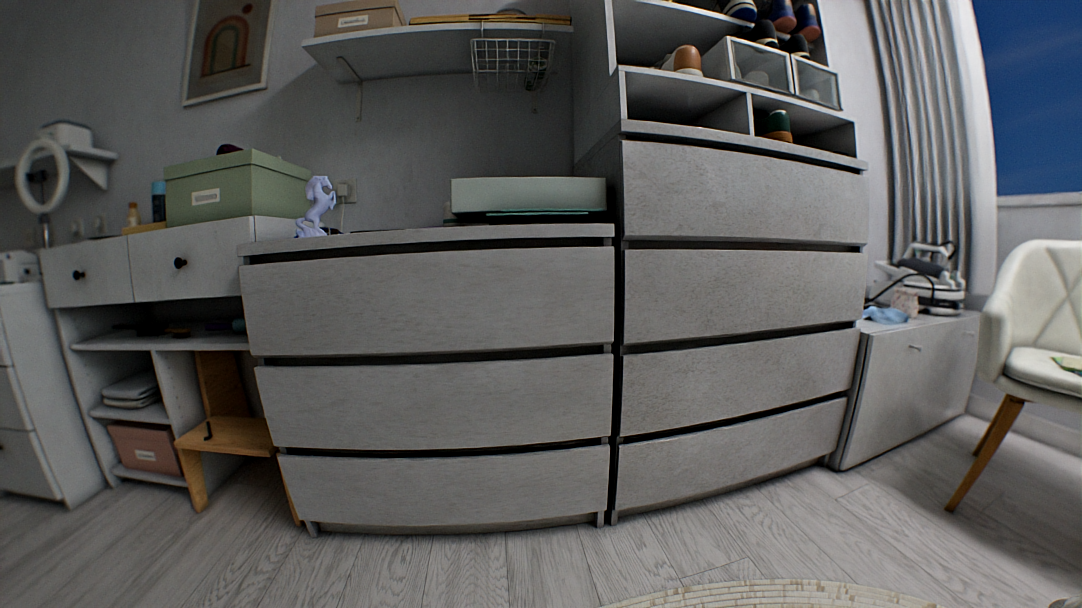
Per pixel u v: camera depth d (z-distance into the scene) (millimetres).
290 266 617
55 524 489
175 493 758
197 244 641
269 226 737
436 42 834
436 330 680
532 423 739
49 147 561
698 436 809
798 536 695
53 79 722
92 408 672
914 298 948
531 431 742
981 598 365
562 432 752
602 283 713
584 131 970
